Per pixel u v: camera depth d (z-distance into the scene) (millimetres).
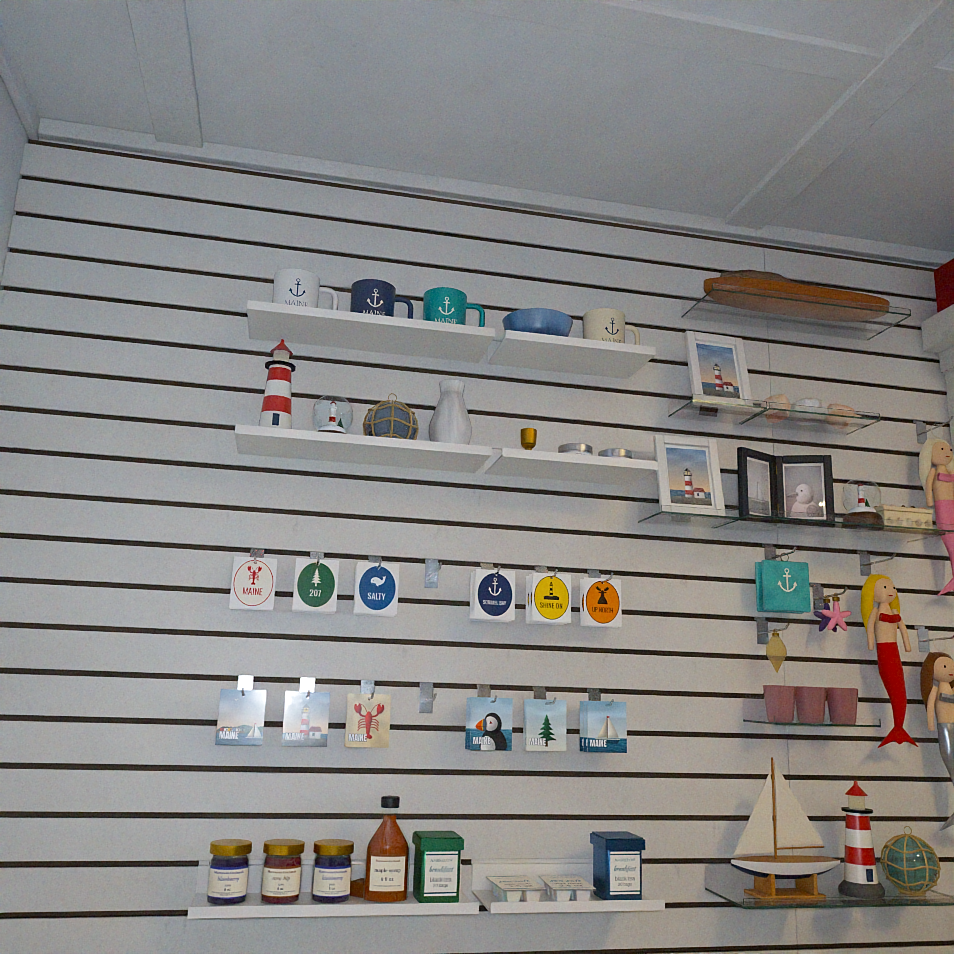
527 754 1679
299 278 1669
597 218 1992
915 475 1996
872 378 2030
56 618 1561
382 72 1598
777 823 1671
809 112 1669
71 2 1457
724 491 1888
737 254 2028
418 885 1501
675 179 1896
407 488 1745
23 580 1579
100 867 1491
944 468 1945
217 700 1586
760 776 1783
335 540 1693
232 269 1769
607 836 1577
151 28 1485
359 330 1685
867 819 1689
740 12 1433
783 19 1445
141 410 1671
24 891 1460
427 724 1653
